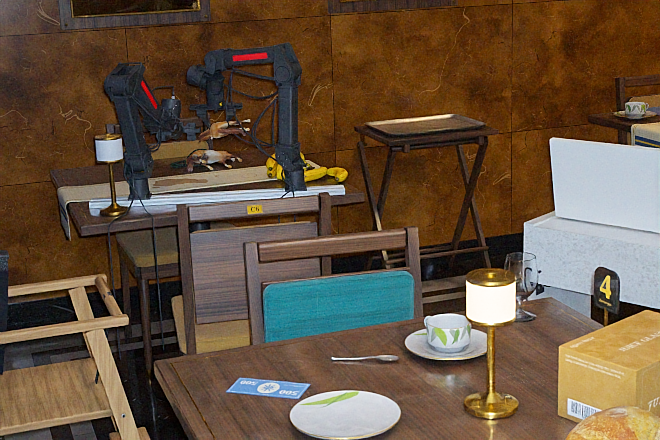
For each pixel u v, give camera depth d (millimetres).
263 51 3365
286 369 2078
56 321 4646
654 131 4305
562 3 5142
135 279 4750
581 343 1811
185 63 4606
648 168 2742
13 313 4590
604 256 2793
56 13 4384
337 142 4920
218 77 3486
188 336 2986
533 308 2358
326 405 1889
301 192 3446
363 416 1842
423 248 5178
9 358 4249
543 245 2911
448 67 5020
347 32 4816
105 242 4667
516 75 5148
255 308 2493
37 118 4453
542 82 5204
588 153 2843
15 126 4432
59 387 2674
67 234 3562
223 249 2937
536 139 5265
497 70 5109
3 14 4318
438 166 5120
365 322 2525
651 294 2726
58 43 4414
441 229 5203
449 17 4964
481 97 5113
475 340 2154
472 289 1799
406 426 1818
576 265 2855
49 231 4576
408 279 2517
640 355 1752
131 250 3956
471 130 4595
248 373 2066
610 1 5227
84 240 4634
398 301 2527
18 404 2585
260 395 1964
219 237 2932
